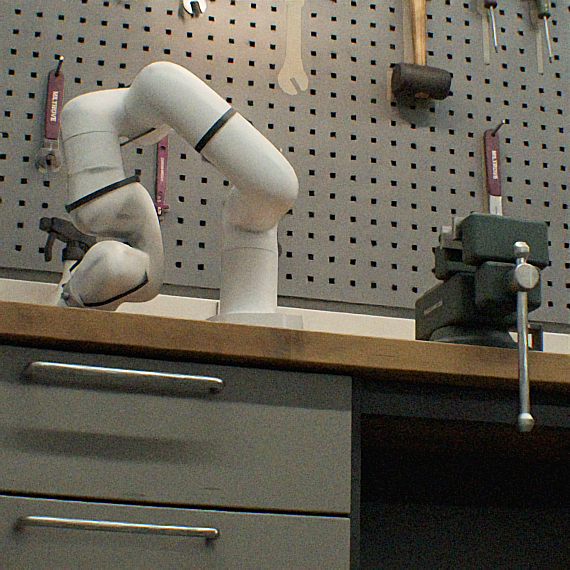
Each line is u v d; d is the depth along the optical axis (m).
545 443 2.168
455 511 2.332
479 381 1.722
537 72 2.603
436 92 2.458
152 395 1.593
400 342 1.677
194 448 1.592
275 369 1.648
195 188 2.330
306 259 2.356
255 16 2.452
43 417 1.548
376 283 2.383
